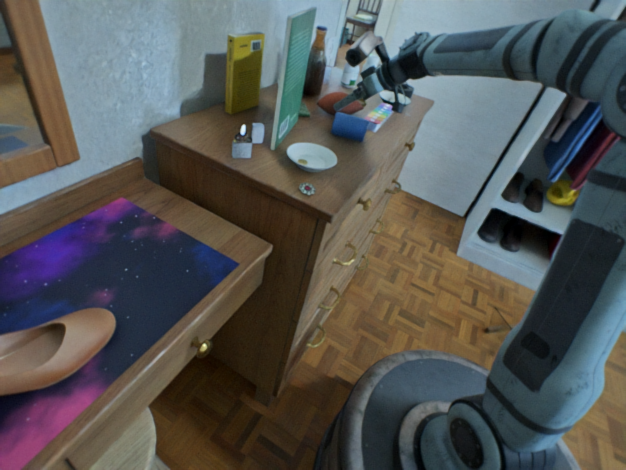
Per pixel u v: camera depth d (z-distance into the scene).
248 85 0.884
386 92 1.182
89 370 0.466
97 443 0.472
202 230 0.713
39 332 0.474
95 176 0.707
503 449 0.559
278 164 0.732
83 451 0.451
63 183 0.663
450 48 0.681
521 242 2.138
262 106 0.958
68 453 0.406
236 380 1.276
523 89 1.878
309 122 0.930
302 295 0.812
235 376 1.287
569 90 0.478
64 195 0.658
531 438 0.533
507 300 1.851
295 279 0.793
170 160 0.796
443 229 2.256
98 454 0.487
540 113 1.682
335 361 1.404
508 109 1.958
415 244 2.083
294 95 0.802
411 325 1.611
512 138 2.158
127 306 0.549
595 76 0.436
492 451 0.568
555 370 0.486
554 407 0.493
